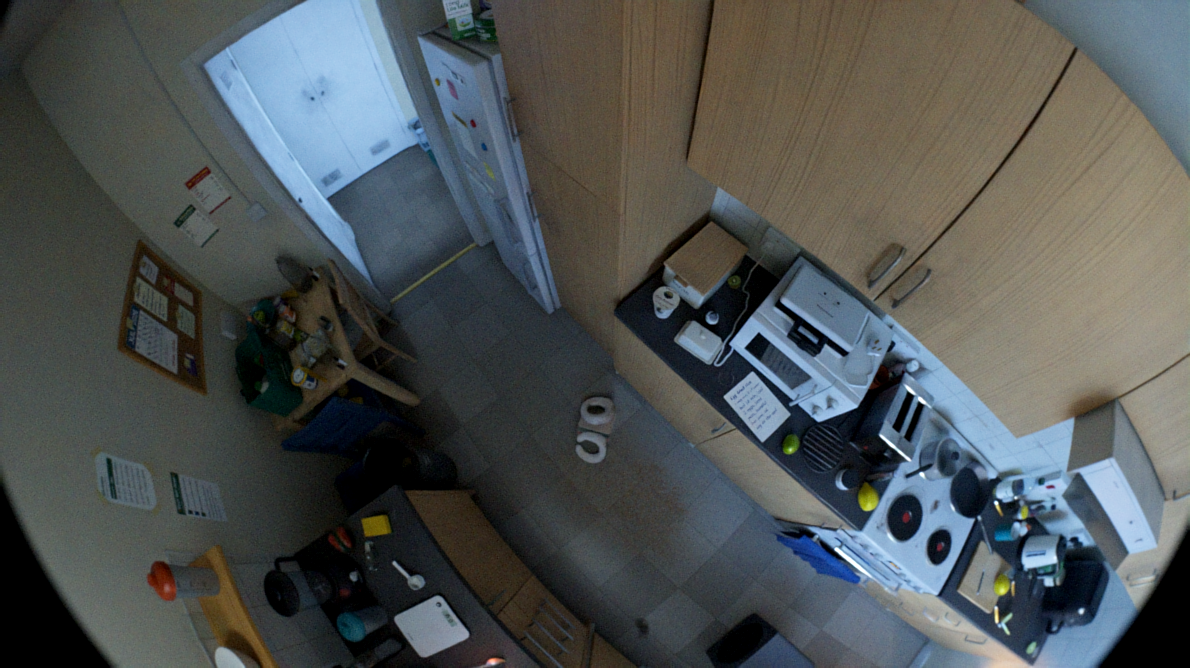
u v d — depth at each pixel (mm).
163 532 282
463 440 1826
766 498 1313
